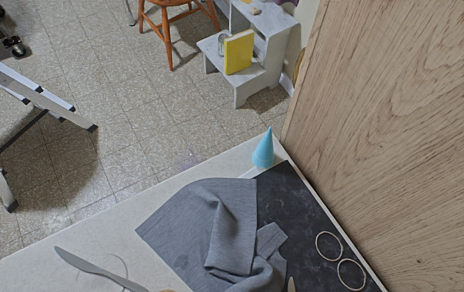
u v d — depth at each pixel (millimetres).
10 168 1738
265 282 610
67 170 1741
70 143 1822
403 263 578
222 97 2010
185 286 639
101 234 684
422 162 437
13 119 1889
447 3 321
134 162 1775
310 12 1540
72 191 1684
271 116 1950
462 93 346
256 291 610
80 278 641
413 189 475
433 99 381
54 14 2333
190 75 2090
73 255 656
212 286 636
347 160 596
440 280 508
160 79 2067
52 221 1604
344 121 553
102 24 2297
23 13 2329
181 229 690
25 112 1915
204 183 743
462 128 364
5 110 1918
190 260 660
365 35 431
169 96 2003
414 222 504
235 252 642
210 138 1863
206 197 703
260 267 630
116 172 1743
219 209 674
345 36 465
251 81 1833
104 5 2395
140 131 1873
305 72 598
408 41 378
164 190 736
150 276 646
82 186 1699
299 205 726
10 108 1926
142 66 2116
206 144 1843
